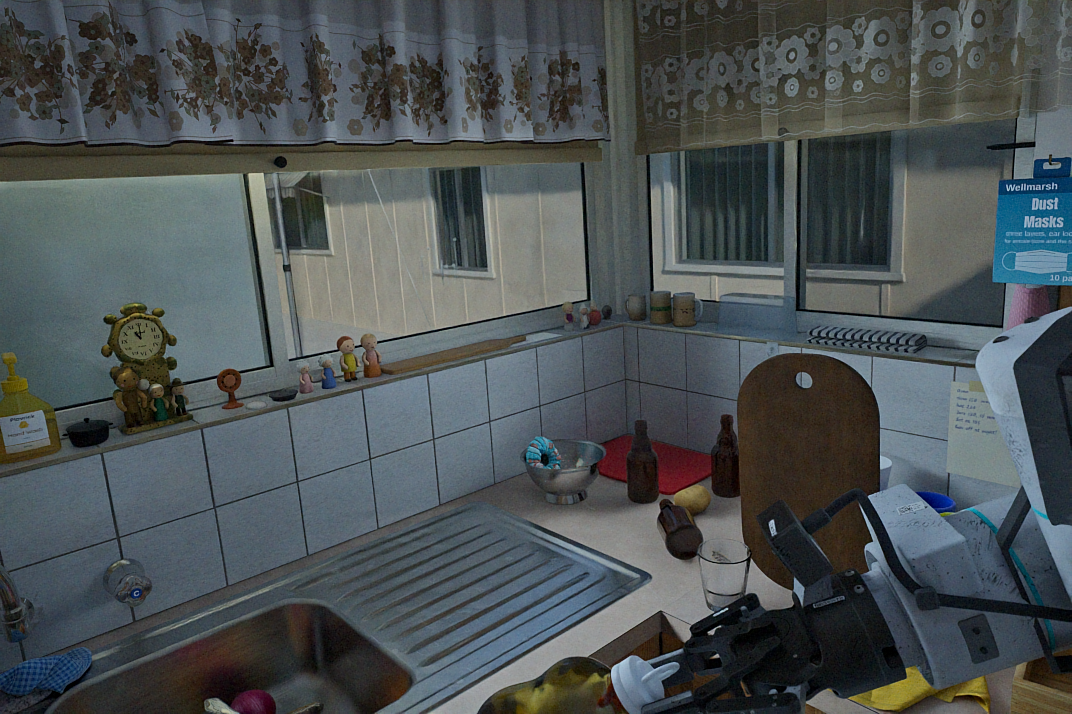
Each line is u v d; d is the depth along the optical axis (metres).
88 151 1.133
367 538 1.529
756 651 0.509
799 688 0.477
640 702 0.516
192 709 1.216
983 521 0.486
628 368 2.020
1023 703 0.914
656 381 1.954
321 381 1.576
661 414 1.963
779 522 0.496
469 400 1.686
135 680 1.158
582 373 1.919
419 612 1.259
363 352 1.562
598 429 1.984
